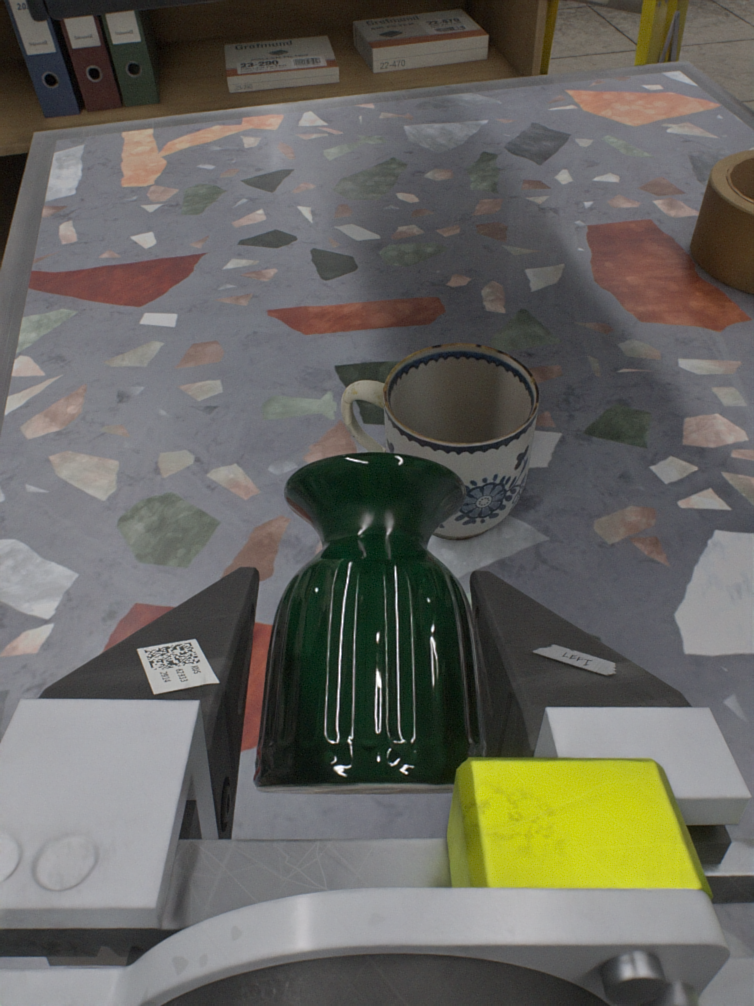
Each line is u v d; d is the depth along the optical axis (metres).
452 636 0.157
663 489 0.361
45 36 1.540
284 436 0.391
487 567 0.334
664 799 0.079
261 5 1.933
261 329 0.451
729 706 0.288
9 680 0.302
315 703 0.147
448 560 0.337
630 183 0.560
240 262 0.500
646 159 0.585
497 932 0.066
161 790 0.087
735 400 0.401
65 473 0.377
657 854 0.074
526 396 0.314
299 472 0.173
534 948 0.066
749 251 0.447
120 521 0.356
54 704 0.097
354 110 0.657
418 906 0.067
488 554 0.338
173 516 0.357
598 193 0.551
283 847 0.087
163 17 1.906
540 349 0.433
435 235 0.517
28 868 0.079
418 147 0.606
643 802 0.079
